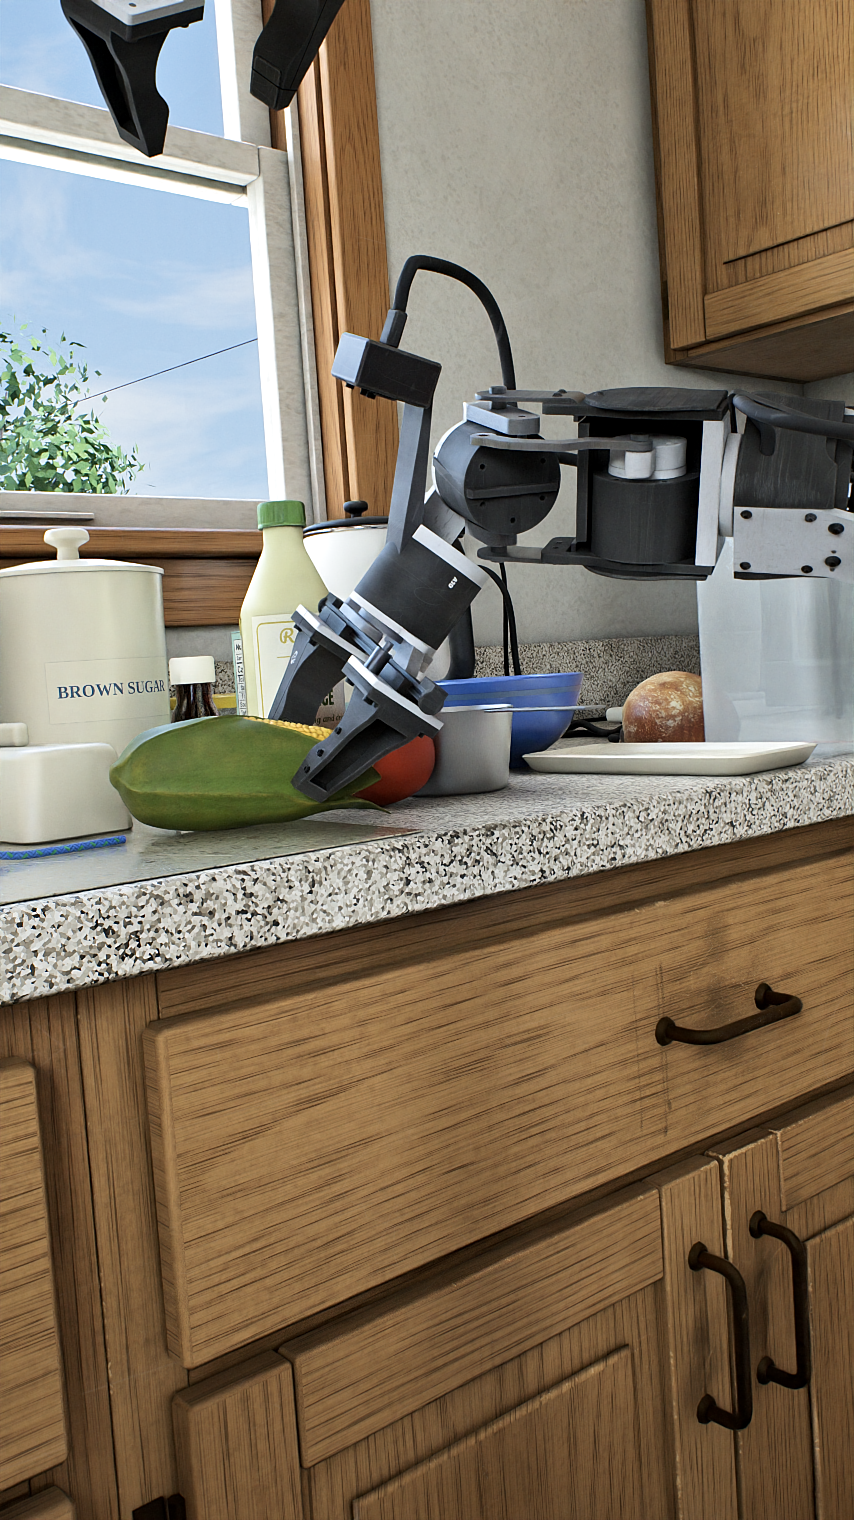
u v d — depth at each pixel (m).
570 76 1.596
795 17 1.501
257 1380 0.590
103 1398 0.563
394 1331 0.640
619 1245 0.745
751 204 1.568
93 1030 0.559
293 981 0.625
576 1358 0.737
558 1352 0.728
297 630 0.800
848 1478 0.901
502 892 0.674
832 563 0.639
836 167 1.479
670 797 0.757
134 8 0.497
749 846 0.854
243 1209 0.584
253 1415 0.588
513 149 1.536
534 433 0.661
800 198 1.517
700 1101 0.791
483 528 0.713
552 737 0.993
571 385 1.601
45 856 0.644
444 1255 0.664
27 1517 0.524
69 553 0.971
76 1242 0.554
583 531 0.691
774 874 0.841
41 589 0.913
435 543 0.681
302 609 0.757
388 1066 0.636
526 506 0.696
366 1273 0.628
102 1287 0.563
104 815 0.727
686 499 0.662
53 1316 0.527
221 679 1.265
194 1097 0.568
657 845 0.748
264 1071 0.591
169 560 1.234
